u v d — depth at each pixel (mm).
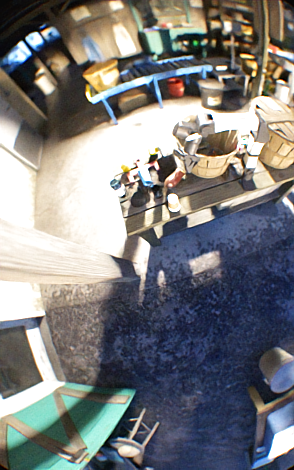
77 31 1241
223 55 1972
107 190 1732
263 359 940
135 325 1347
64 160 2060
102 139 1970
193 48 1914
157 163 1014
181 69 1332
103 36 1568
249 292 1190
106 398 987
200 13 1020
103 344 1363
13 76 3339
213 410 936
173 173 914
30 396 865
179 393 1083
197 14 1067
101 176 1802
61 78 3653
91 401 949
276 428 286
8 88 1368
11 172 1621
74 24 1029
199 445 758
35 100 3590
